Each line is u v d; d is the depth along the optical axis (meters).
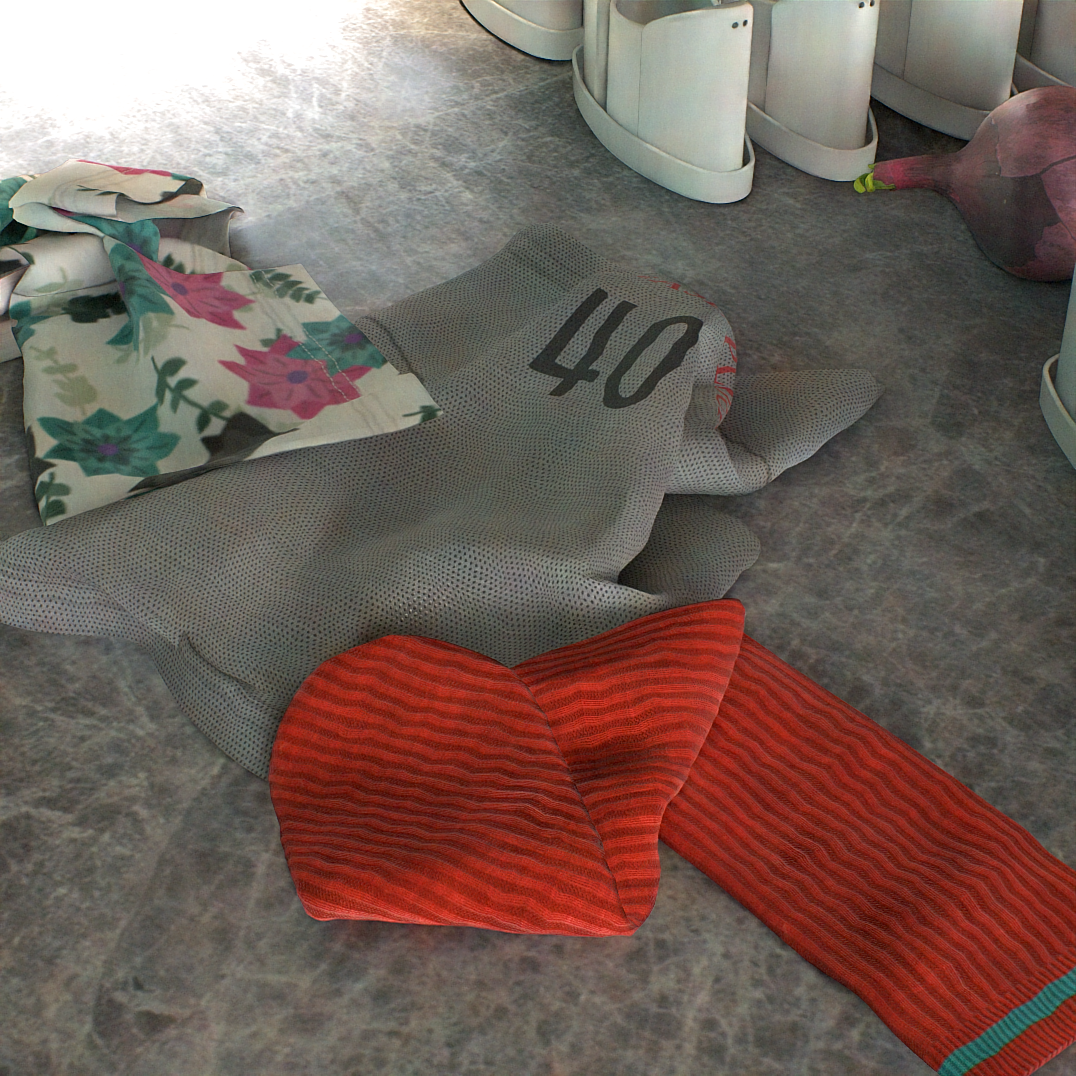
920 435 0.860
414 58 1.082
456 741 0.708
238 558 0.766
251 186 0.992
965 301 0.929
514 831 0.675
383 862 0.670
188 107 1.044
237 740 0.727
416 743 0.710
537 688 0.720
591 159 1.012
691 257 0.952
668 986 0.658
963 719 0.743
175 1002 0.652
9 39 1.093
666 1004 0.653
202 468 0.800
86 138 1.022
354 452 0.821
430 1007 0.651
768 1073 0.635
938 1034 0.640
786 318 0.919
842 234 0.967
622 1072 0.635
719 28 0.938
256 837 0.701
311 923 0.675
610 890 0.663
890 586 0.794
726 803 0.707
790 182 0.999
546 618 0.754
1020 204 0.900
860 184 0.933
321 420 0.828
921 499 0.831
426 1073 0.634
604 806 0.687
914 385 0.885
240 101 1.049
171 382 0.853
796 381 0.882
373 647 0.730
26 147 1.016
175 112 1.041
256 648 0.744
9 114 1.038
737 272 0.944
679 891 0.686
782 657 0.765
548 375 0.846
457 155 1.014
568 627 0.752
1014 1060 0.633
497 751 0.703
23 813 0.708
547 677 0.723
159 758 0.726
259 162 1.008
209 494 0.786
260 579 0.765
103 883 0.686
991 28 0.995
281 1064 0.636
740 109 0.961
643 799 0.687
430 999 0.654
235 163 1.007
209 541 0.768
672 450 0.803
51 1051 0.638
